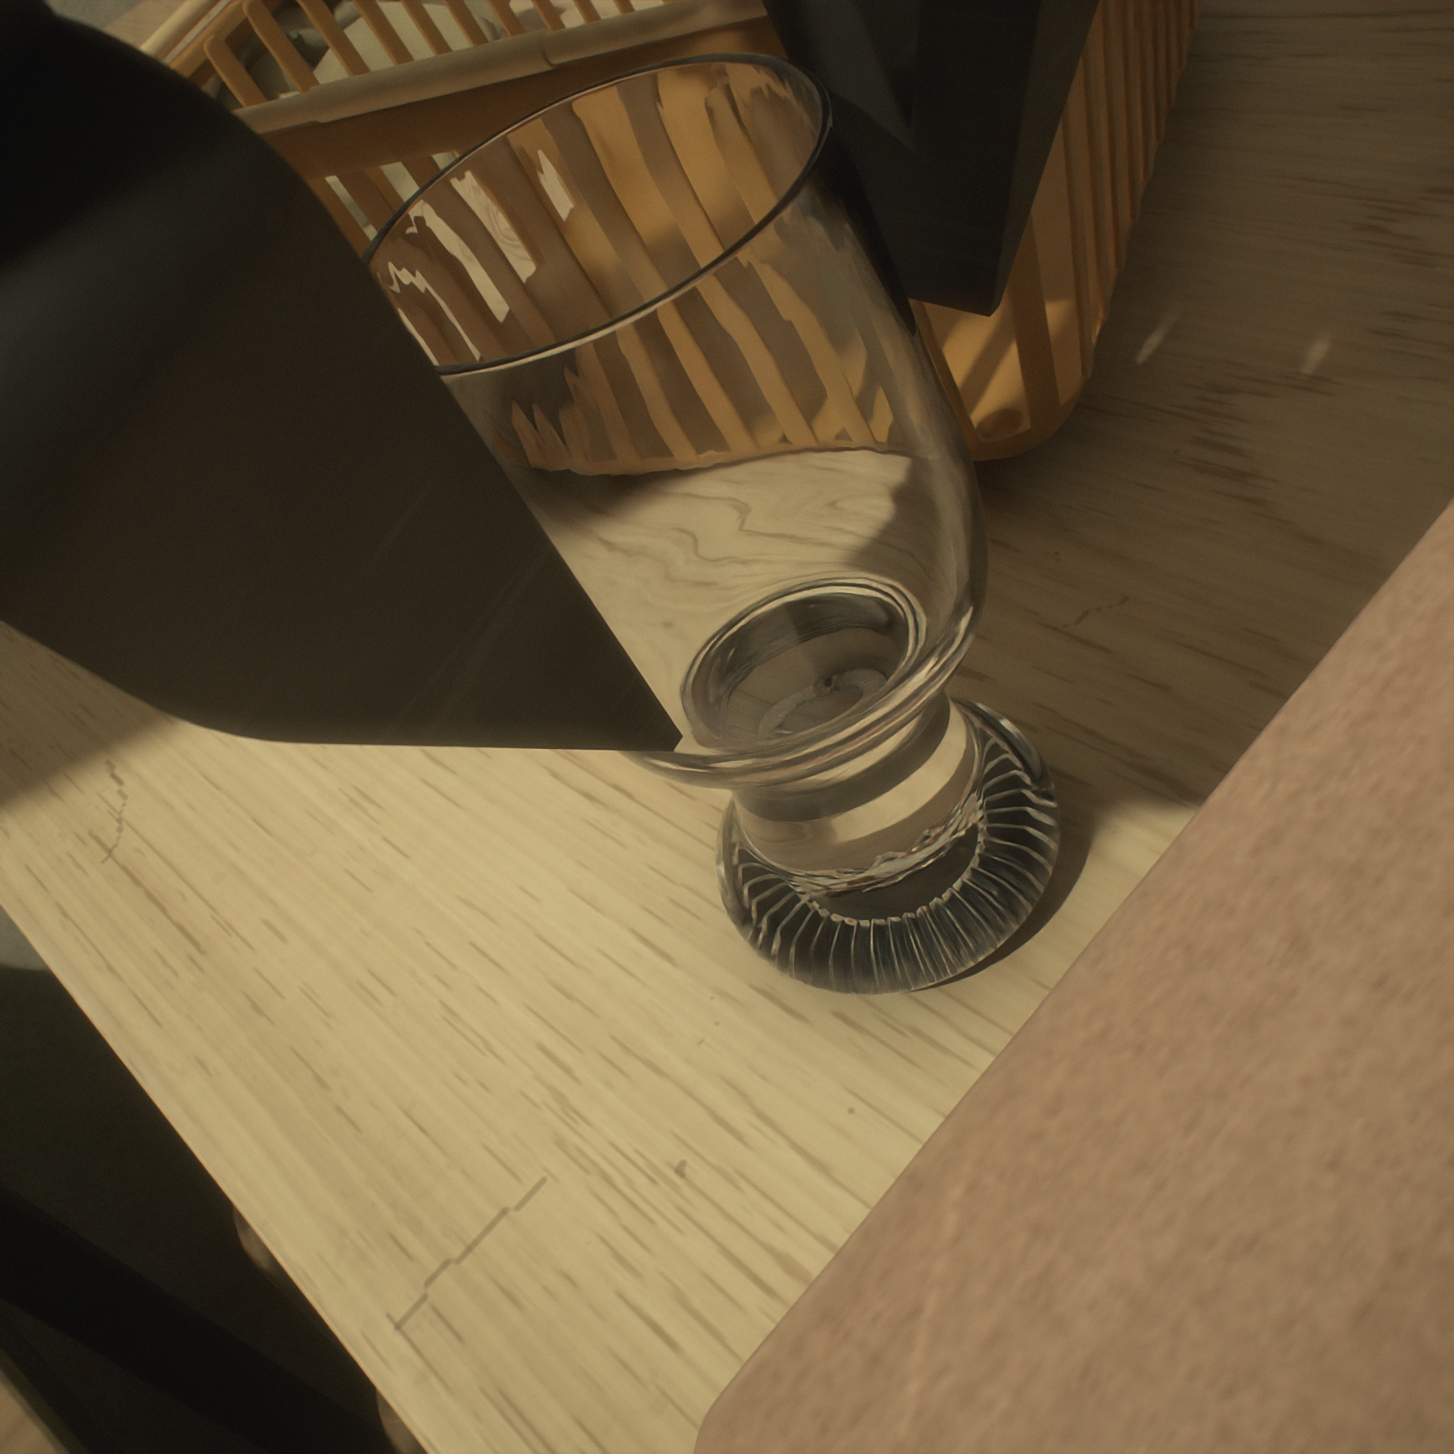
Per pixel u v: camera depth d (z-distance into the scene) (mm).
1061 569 202
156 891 230
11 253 51
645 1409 149
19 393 51
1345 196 231
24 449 52
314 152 188
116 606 58
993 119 116
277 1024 202
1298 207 234
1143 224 246
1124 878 168
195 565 61
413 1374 161
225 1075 200
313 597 69
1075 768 180
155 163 52
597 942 191
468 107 175
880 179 130
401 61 263
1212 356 219
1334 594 182
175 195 53
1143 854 169
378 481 69
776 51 157
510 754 220
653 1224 162
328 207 248
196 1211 858
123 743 260
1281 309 220
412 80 174
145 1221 838
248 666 67
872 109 124
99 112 52
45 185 52
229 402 58
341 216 250
